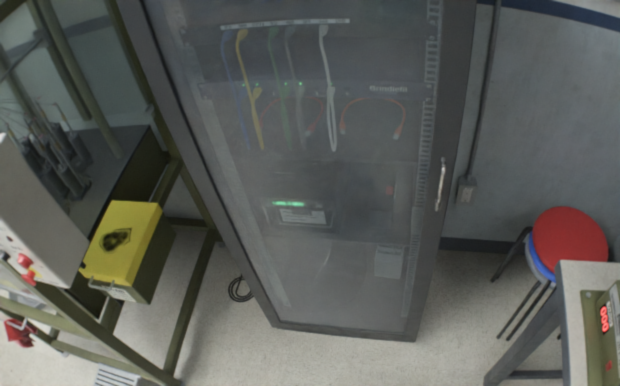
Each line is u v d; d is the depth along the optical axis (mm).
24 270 709
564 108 1138
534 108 1169
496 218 1649
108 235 1028
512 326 1629
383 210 1164
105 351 1706
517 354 1116
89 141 1339
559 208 1316
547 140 1261
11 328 1158
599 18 848
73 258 734
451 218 1698
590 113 1123
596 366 643
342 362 1622
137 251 994
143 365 1295
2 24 1057
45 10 745
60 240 691
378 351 1635
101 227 1049
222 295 1849
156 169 1421
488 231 1729
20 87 1277
